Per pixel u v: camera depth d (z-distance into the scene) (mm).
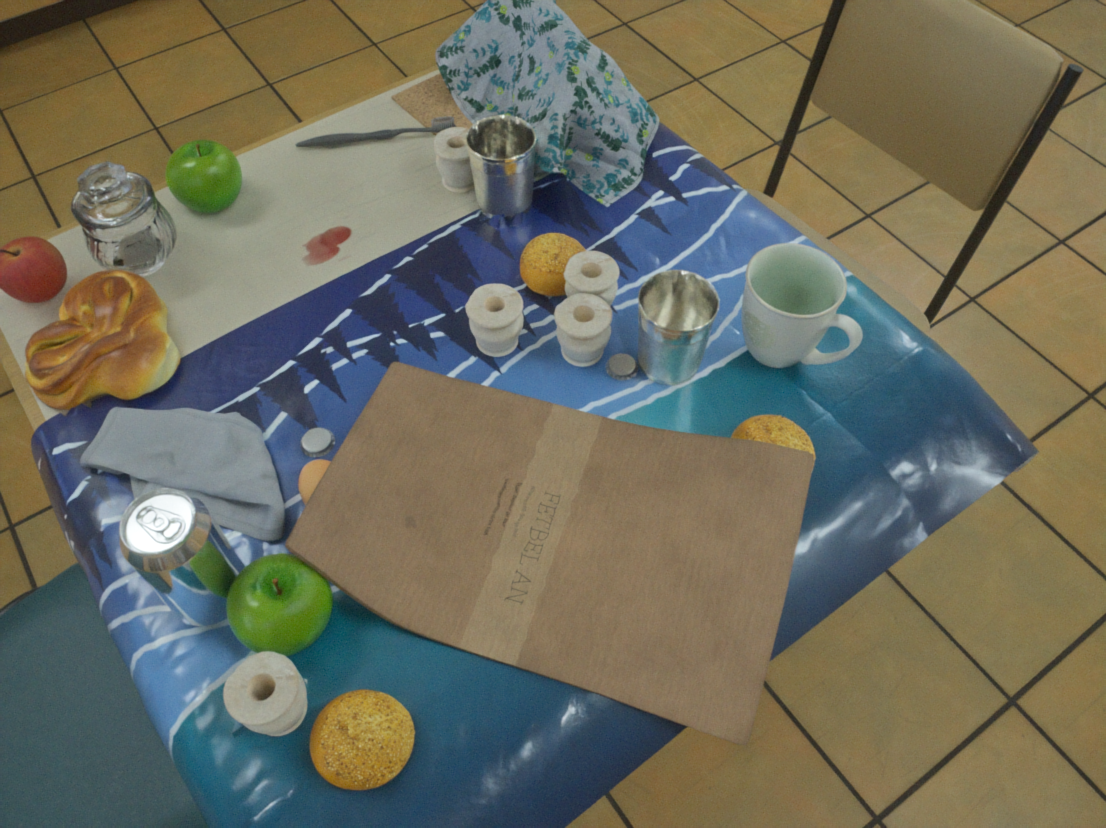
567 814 682
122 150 2205
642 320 817
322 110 2292
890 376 874
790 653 1494
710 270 956
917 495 822
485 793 666
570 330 837
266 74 2378
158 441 814
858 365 884
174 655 714
